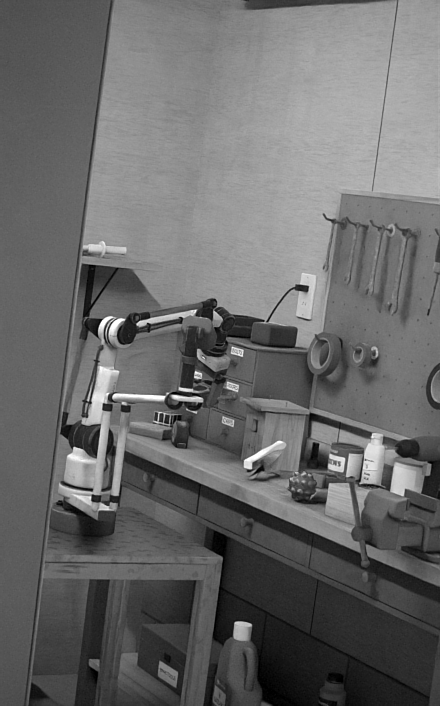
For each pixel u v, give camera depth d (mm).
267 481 3849
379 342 4007
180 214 4873
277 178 4505
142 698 4136
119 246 4781
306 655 4216
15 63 404
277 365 4179
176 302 4911
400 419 3913
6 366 414
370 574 3316
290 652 4281
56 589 4836
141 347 4870
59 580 4837
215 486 3836
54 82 409
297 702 4236
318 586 4201
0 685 425
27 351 416
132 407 4883
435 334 3819
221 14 4834
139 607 4999
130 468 4266
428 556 3157
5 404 415
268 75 4581
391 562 3232
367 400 4034
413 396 3875
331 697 3872
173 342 4925
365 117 4162
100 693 3992
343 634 4092
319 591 4196
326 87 4325
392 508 3089
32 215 411
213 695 4038
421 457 3470
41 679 4806
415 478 3640
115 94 4701
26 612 426
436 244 3838
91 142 416
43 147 410
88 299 4747
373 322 4034
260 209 4570
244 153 4666
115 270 4604
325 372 4105
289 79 4485
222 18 4827
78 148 415
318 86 4358
